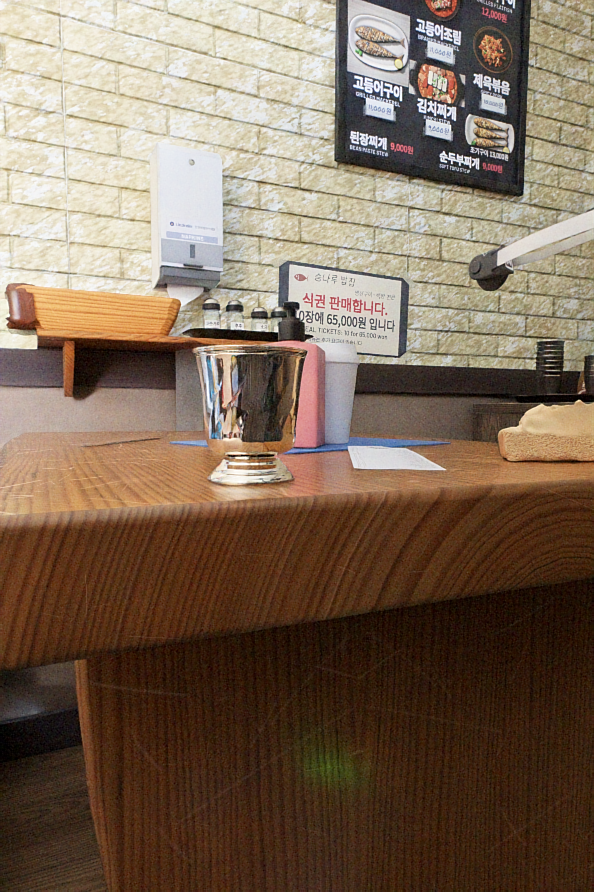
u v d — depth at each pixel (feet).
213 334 4.098
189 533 0.989
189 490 1.171
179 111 4.519
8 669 0.895
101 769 1.391
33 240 4.182
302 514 1.073
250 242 4.805
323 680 1.621
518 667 1.914
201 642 1.471
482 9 5.548
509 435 1.855
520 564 1.298
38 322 3.686
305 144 4.949
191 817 1.489
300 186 4.972
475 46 5.542
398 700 1.728
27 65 4.086
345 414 2.643
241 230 4.770
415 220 5.436
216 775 1.509
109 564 0.939
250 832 1.558
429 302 5.555
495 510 1.259
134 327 3.920
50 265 4.214
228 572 1.021
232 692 1.513
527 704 1.940
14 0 4.040
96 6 4.240
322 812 1.645
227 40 4.633
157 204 4.219
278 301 4.925
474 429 5.732
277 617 1.065
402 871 1.770
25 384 4.133
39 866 3.306
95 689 1.373
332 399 2.599
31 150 4.123
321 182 5.029
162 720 1.443
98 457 1.972
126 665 1.399
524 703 1.934
